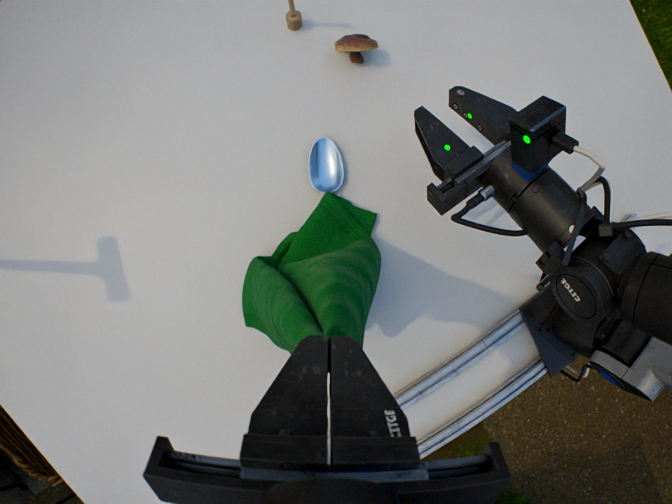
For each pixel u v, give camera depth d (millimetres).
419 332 452
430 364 458
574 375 1402
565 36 419
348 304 248
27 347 432
